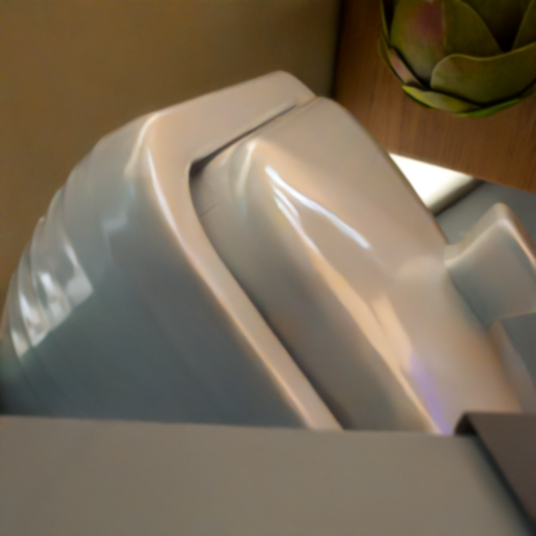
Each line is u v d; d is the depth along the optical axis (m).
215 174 0.089
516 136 0.408
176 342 0.076
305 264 0.083
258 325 0.079
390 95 0.446
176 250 0.074
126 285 0.075
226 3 0.359
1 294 0.300
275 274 0.082
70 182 0.083
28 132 0.285
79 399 0.086
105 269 0.076
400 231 0.105
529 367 0.495
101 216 0.076
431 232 0.119
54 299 0.082
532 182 0.411
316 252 0.084
